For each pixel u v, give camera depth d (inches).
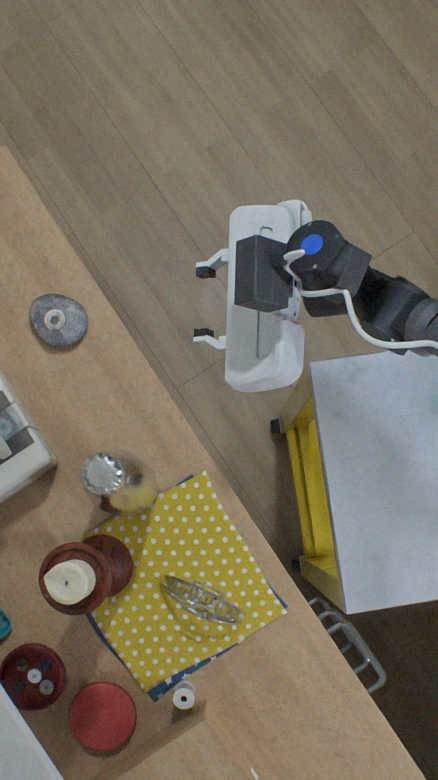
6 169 49.88
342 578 47.11
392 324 37.77
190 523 47.81
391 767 46.53
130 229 79.80
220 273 79.38
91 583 37.54
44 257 49.36
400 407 48.03
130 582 47.49
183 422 48.43
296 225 42.29
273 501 77.35
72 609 38.49
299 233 38.97
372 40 81.67
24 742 27.64
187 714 46.46
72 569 36.56
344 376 48.20
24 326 48.96
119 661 47.13
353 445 47.82
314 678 47.03
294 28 81.79
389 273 79.39
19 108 80.99
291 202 42.58
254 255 38.47
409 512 47.46
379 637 76.15
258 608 47.34
